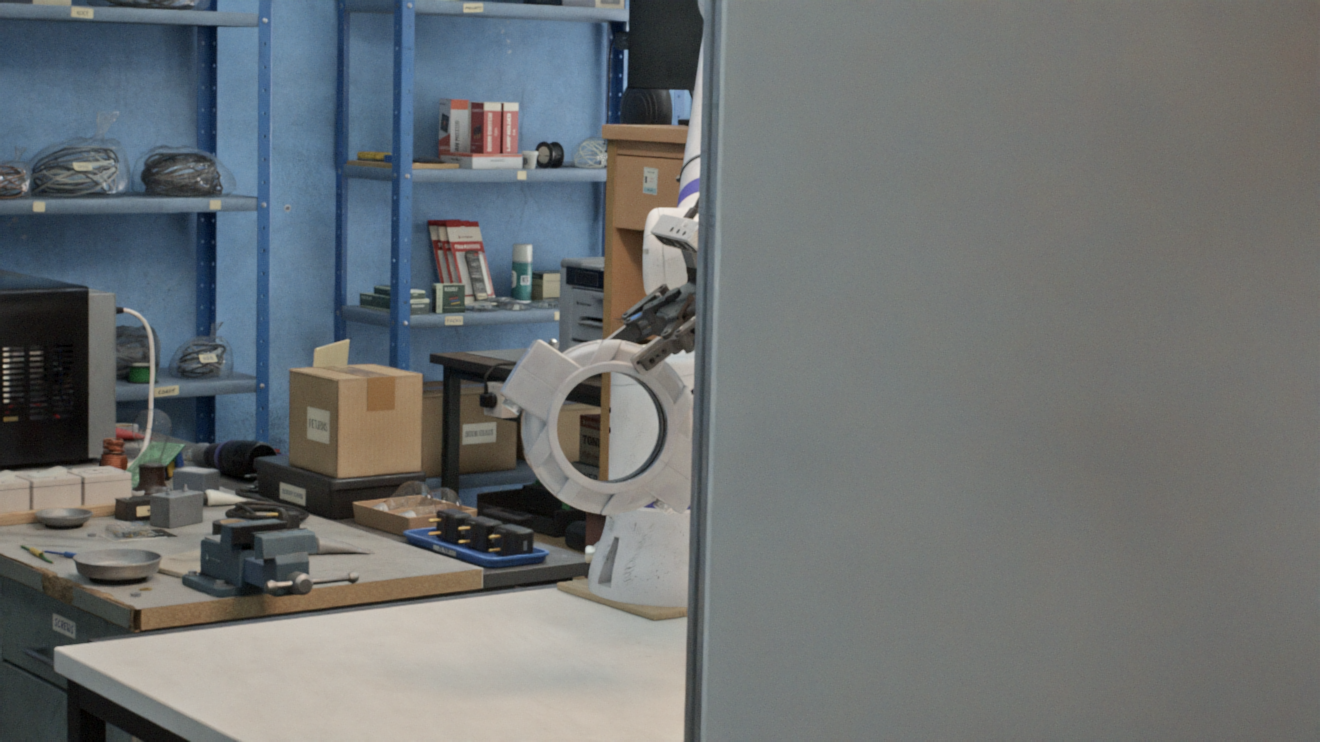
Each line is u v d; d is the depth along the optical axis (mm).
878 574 1795
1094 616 1932
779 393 1722
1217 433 1992
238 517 3689
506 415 5688
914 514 1809
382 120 6258
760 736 1746
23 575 3349
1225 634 2024
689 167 2770
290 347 6170
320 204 6177
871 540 1787
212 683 2502
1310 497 2068
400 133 5923
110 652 2622
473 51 6398
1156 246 1927
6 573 3395
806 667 1764
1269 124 1987
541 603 2918
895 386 1784
